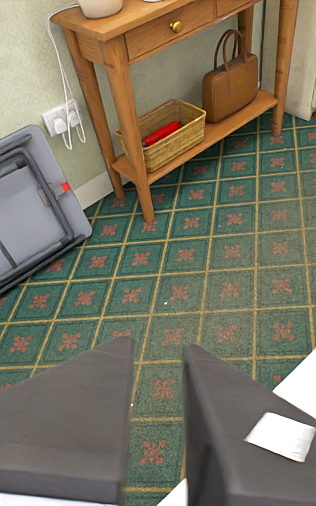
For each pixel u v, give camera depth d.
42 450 0.052
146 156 1.485
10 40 1.225
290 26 1.540
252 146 1.898
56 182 1.490
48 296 1.474
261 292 1.339
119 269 1.508
